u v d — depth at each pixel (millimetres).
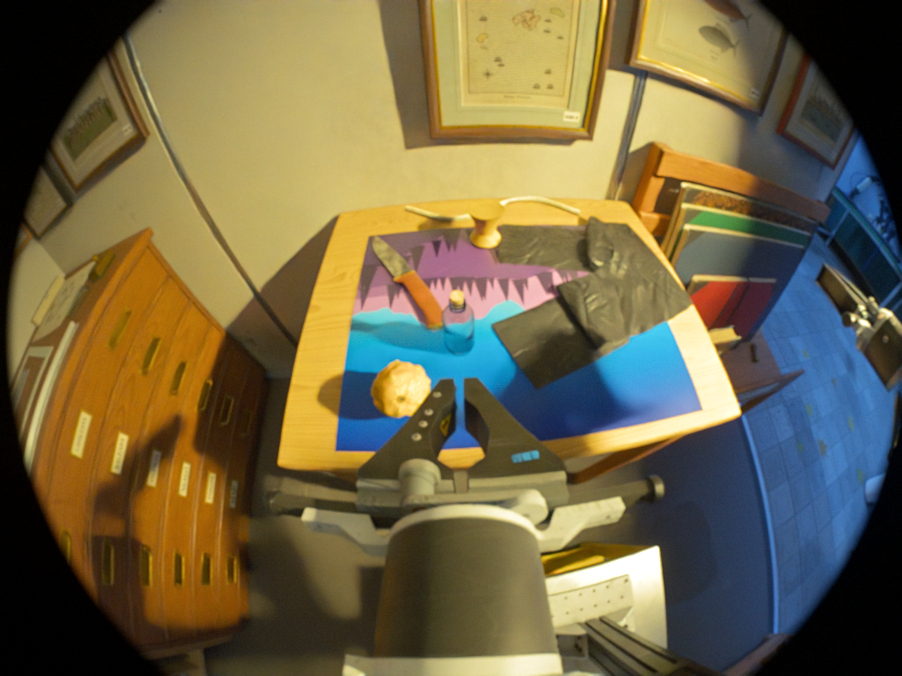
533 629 55
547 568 720
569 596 438
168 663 295
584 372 391
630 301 451
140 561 348
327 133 478
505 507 94
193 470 666
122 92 221
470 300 466
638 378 380
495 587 64
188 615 405
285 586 779
